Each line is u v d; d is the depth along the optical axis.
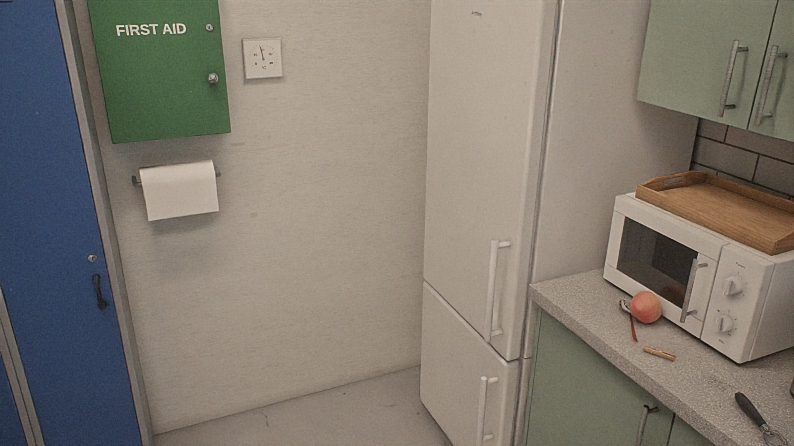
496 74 1.733
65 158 1.586
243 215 2.317
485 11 1.734
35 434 1.825
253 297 2.460
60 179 1.599
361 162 2.435
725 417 1.283
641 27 1.658
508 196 1.773
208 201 2.103
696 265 1.445
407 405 2.683
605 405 1.628
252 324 2.503
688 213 1.542
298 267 2.493
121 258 2.190
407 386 2.802
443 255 2.220
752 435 1.235
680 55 1.543
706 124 1.894
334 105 2.304
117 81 1.841
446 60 1.980
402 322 2.816
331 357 2.725
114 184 2.089
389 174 2.506
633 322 1.615
